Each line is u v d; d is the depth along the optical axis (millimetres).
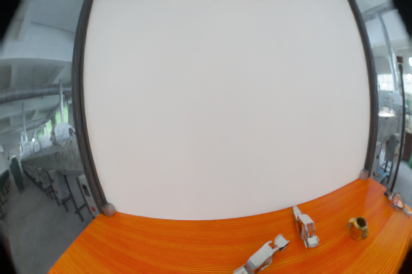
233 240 282
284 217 308
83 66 290
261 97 282
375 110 195
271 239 255
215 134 310
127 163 348
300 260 173
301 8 206
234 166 323
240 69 273
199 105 299
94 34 264
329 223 216
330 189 316
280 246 201
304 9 205
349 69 221
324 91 257
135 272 194
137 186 362
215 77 282
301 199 330
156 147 329
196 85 289
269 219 319
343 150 283
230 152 316
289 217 301
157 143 326
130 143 334
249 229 305
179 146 323
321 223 232
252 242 264
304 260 168
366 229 99
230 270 206
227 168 325
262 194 334
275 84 272
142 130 322
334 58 226
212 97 292
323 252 157
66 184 995
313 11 199
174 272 209
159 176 346
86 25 245
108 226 321
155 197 364
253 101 286
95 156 359
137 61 284
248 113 293
